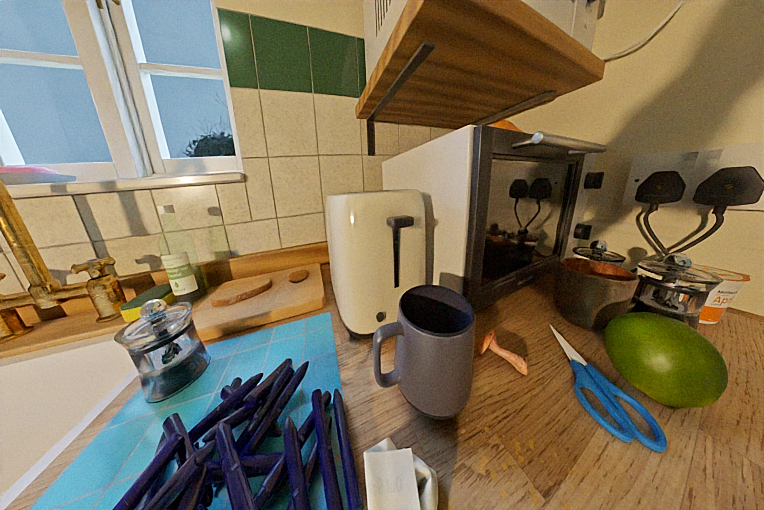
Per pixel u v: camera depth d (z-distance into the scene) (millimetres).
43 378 260
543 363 199
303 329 287
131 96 467
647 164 290
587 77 338
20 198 307
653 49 282
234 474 106
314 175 523
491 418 156
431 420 160
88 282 306
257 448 136
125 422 162
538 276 330
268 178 477
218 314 296
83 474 128
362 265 228
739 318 221
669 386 132
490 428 149
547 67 309
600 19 335
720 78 232
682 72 260
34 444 269
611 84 335
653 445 120
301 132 486
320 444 132
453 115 539
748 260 228
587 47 321
